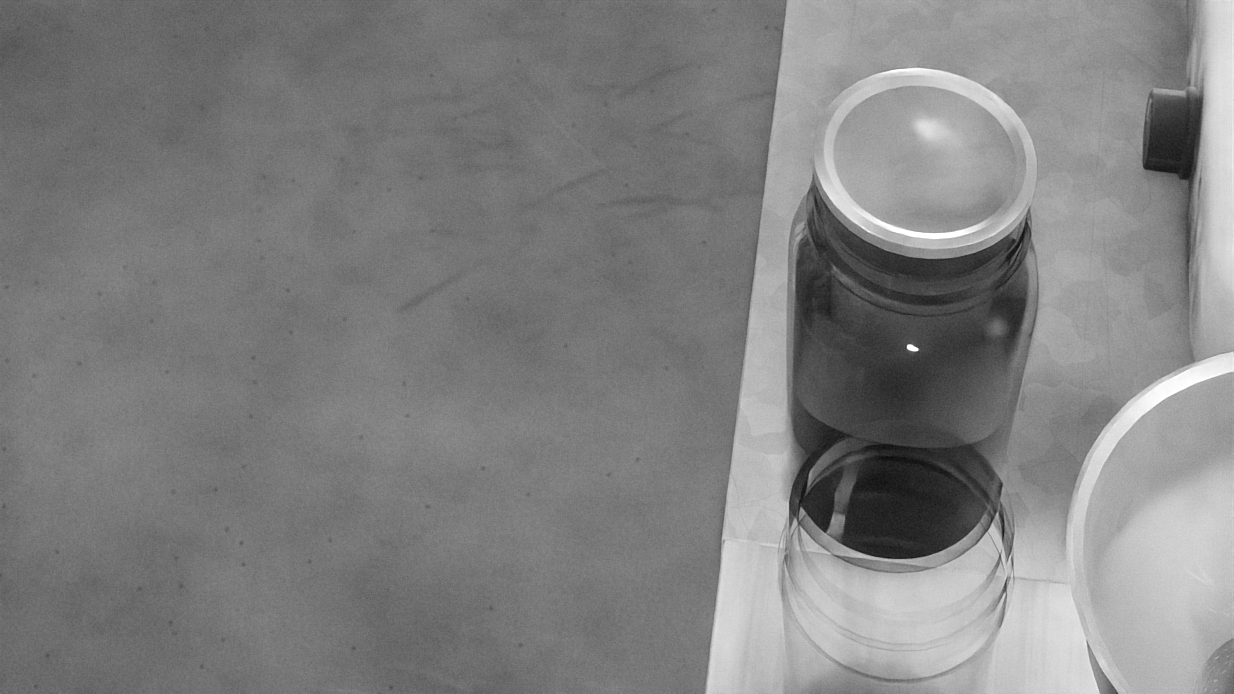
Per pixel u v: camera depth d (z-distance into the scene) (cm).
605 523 206.8
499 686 198.0
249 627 200.9
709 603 202.5
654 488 208.8
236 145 229.9
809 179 103.7
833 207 84.8
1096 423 96.8
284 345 217.0
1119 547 78.3
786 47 107.9
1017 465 95.6
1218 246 92.7
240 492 208.3
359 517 207.0
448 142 230.3
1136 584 78.3
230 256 222.5
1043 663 90.7
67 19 239.0
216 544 205.4
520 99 233.4
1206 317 93.8
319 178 227.7
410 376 215.2
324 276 221.3
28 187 227.0
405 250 223.0
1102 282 100.7
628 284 221.0
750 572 92.9
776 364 98.3
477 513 207.3
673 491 208.7
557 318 218.8
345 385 214.6
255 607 202.0
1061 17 109.1
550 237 224.0
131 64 235.6
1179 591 79.0
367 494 208.3
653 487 208.9
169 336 217.4
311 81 234.5
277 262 222.2
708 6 240.3
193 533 206.0
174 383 214.6
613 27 238.7
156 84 234.2
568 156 229.4
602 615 201.8
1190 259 97.5
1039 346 98.9
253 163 228.7
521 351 216.8
